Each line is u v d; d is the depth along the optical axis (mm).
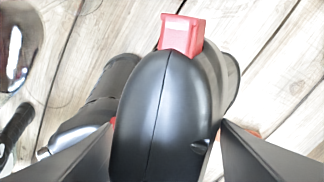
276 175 57
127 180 90
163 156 85
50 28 303
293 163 60
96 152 88
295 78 302
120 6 280
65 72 338
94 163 85
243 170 79
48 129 406
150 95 85
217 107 92
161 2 273
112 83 258
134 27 293
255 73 306
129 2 276
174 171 85
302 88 308
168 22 84
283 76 303
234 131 93
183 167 84
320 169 54
